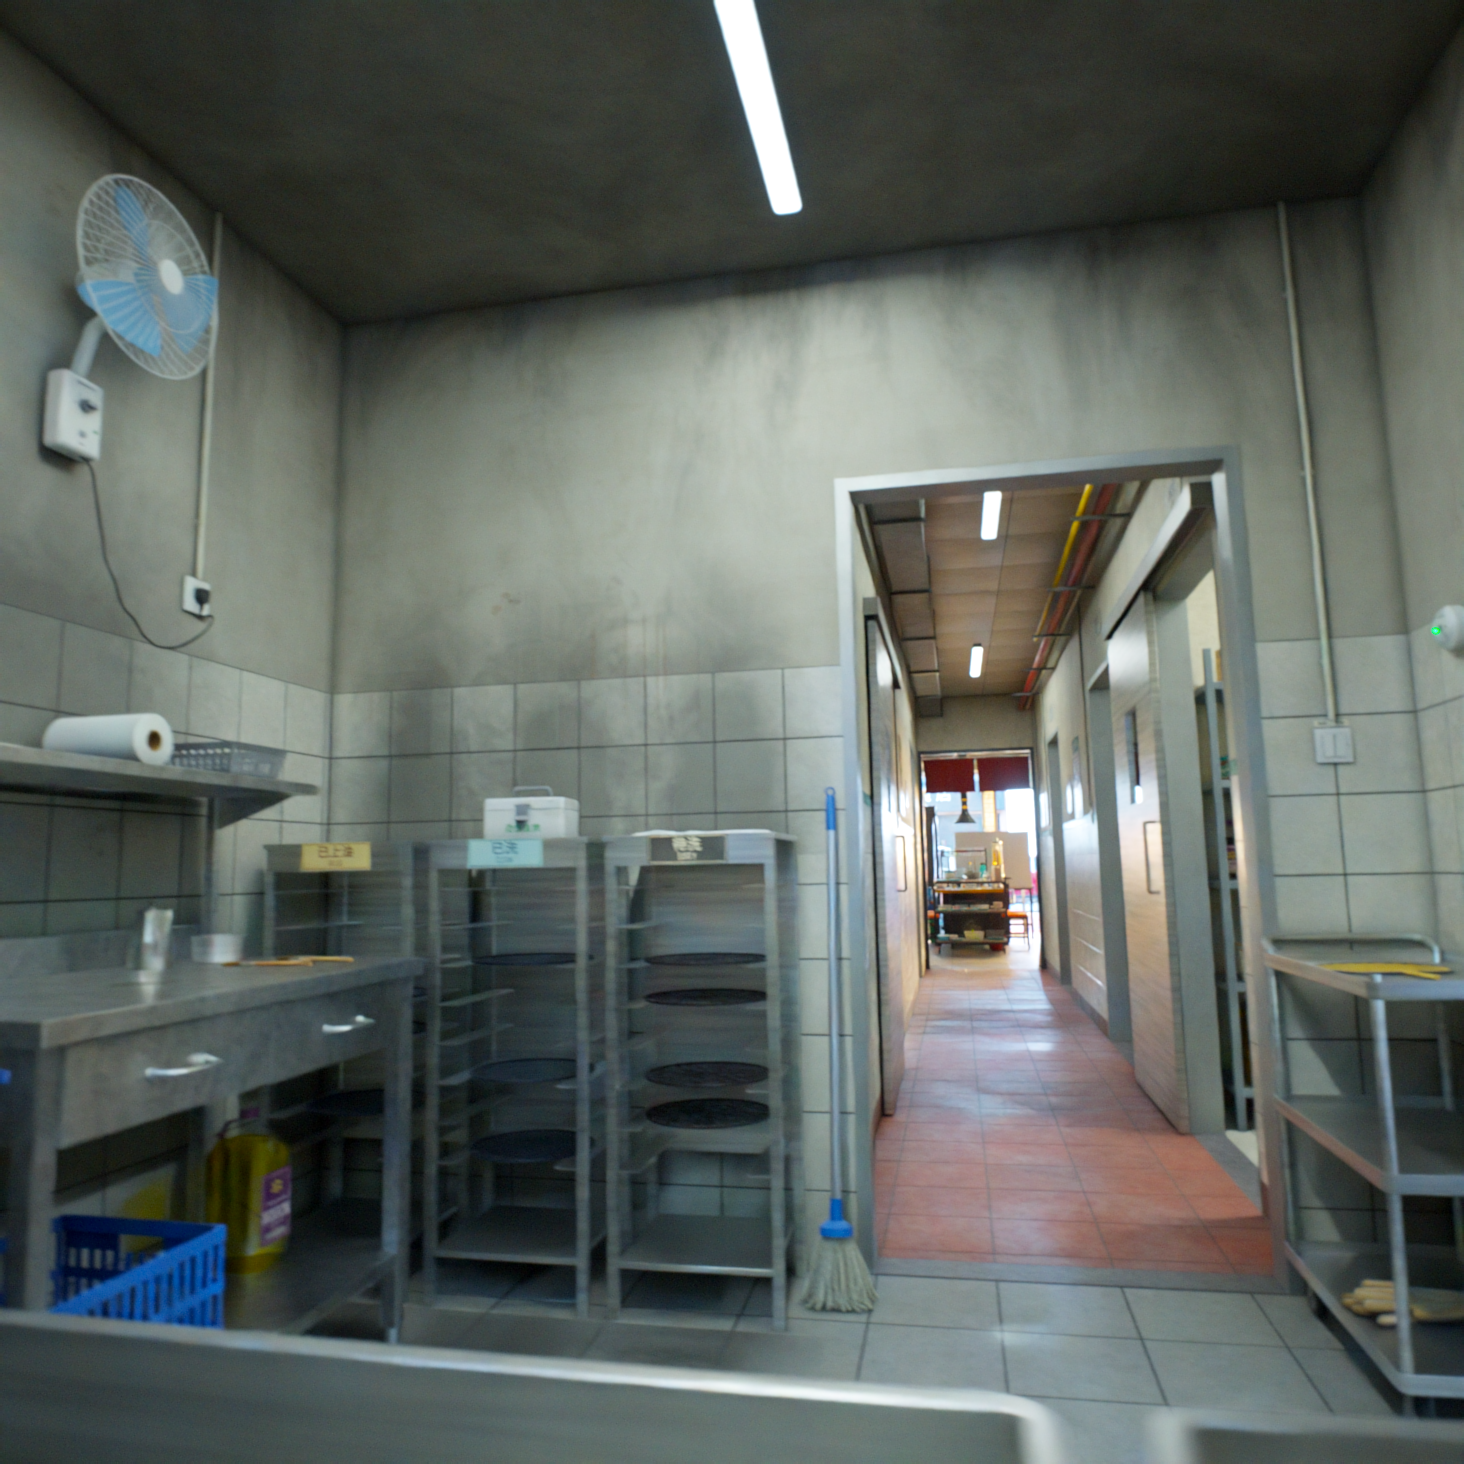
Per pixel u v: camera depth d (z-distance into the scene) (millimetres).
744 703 3017
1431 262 2450
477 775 3157
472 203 2822
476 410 3310
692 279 3212
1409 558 2654
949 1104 4706
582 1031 2593
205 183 2709
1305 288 2842
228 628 2826
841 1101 2828
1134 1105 4601
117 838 2414
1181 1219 3115
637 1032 2965
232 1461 435
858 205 2863
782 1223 2442
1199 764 4720
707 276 3197
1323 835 2668
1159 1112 4461
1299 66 2368
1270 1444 360
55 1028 1486
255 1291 2176
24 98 2234
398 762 3215
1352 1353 2232
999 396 2977
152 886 2513
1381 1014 1916
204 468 2734
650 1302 2596
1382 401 2766
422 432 3339
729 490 3106
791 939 2855
